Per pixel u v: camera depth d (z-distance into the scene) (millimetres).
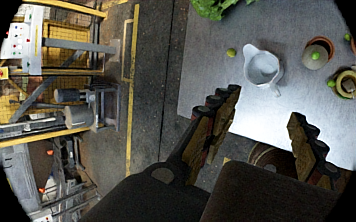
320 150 95
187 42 526
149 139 1919
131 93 2039
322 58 277
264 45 389
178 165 66
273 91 321
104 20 2282
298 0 328
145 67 1831
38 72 1454
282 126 383
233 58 441
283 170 784
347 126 296
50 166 2759
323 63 280
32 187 2157
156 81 1747
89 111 1986
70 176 3286
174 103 1624
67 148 3164
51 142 2802
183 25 1462
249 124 433
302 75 346
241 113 444
